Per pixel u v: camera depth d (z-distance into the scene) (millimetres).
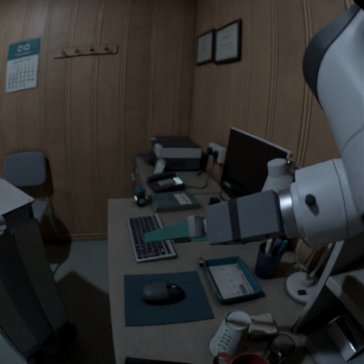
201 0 1401
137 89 1689
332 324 413
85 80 1557
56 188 1834
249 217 240
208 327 509
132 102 1721
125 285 627
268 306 565
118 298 582
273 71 825
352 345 323
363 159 111
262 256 645
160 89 1730
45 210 1612
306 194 201
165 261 745
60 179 1814
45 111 1565
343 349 344
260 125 984
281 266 724
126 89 1668
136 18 1434
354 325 375
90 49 1447
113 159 1867
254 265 734
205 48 1443
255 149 811
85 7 1283
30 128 1580
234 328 395
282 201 232
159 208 1042
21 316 698
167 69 1674
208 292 624
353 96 111
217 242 258
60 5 1208
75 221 1993
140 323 509
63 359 954
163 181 1313
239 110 1151
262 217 231
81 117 1667
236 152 959
